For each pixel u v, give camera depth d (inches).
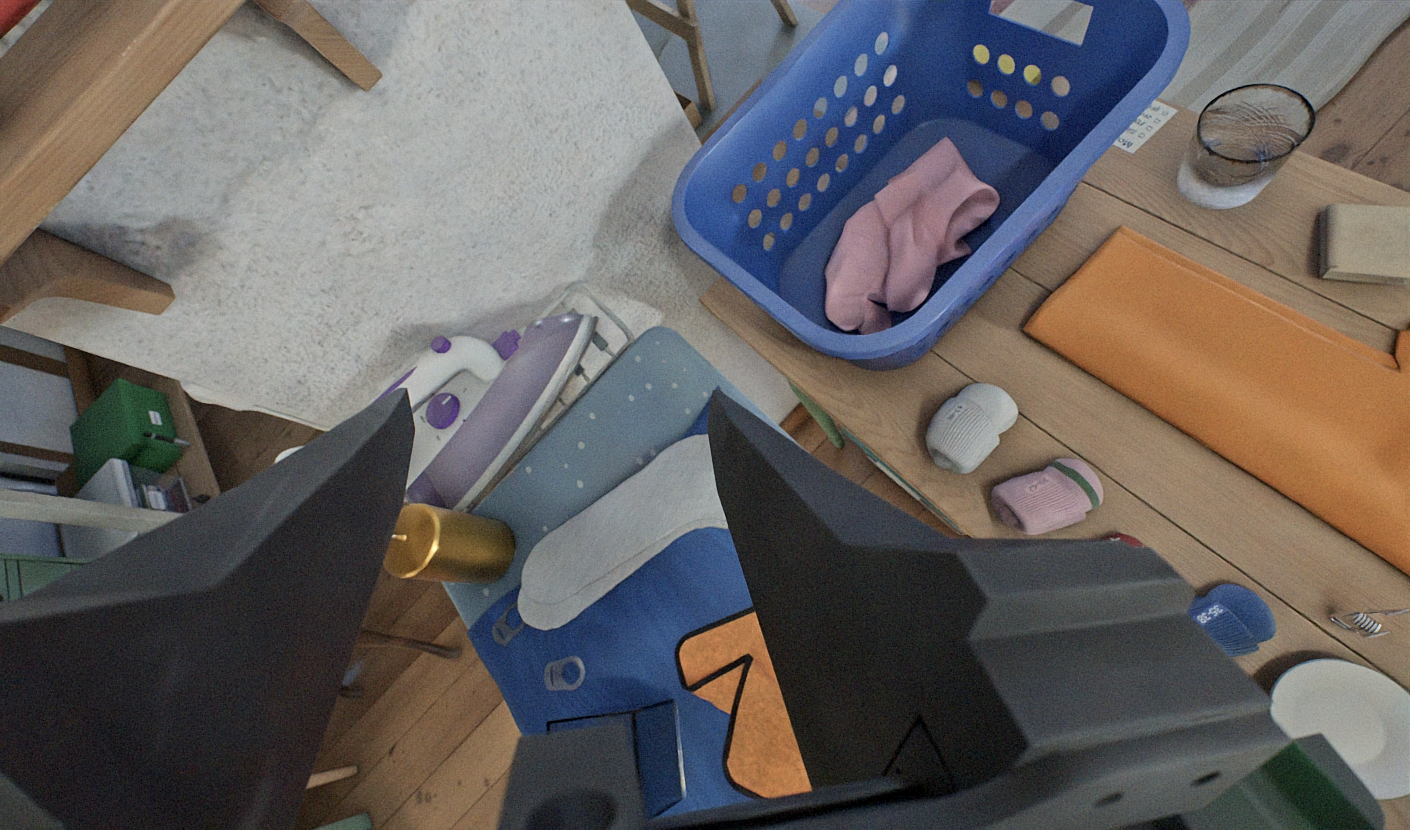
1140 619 2.55
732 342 42.83
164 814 2.26
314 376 24.06
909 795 2.62
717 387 23.55
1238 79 55.12
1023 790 2.06
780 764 18.49
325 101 18.61
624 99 25.21
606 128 25.52
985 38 26.14
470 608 24.44
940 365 26.80
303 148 19.01
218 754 2.54
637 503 22.98
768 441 4.22
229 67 16.71
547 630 22.84
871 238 28.35
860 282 28.33
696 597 21.23
